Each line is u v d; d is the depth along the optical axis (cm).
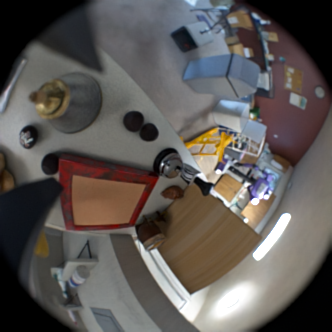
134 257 27.8
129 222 27.3
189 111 130.9
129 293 14.8
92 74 9.2
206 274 20.4
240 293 59.5
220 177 337.1
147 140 17.6
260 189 180.3
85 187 15.4
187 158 31.3
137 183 21.6
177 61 81.6
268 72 82.9
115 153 18.5
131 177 19.7
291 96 80.2
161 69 81.0
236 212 293.6
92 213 18.8
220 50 88.4
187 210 35.3
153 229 29.0
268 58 51.2
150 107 17.5
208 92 103.9
